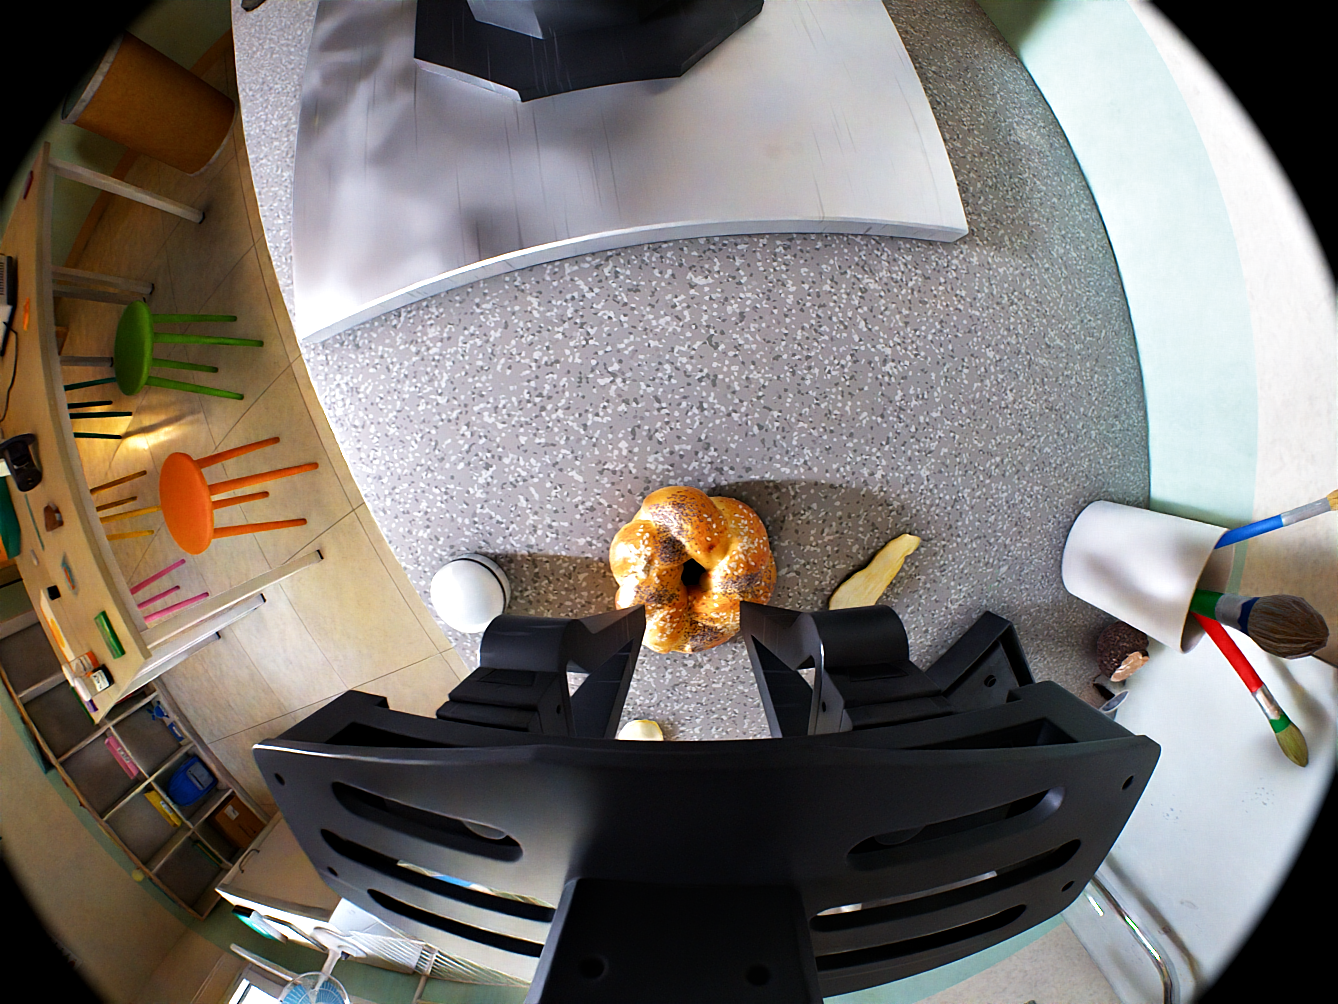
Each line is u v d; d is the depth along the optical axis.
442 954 0.762
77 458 0.382
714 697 0.235
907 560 0.212
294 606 1.217
